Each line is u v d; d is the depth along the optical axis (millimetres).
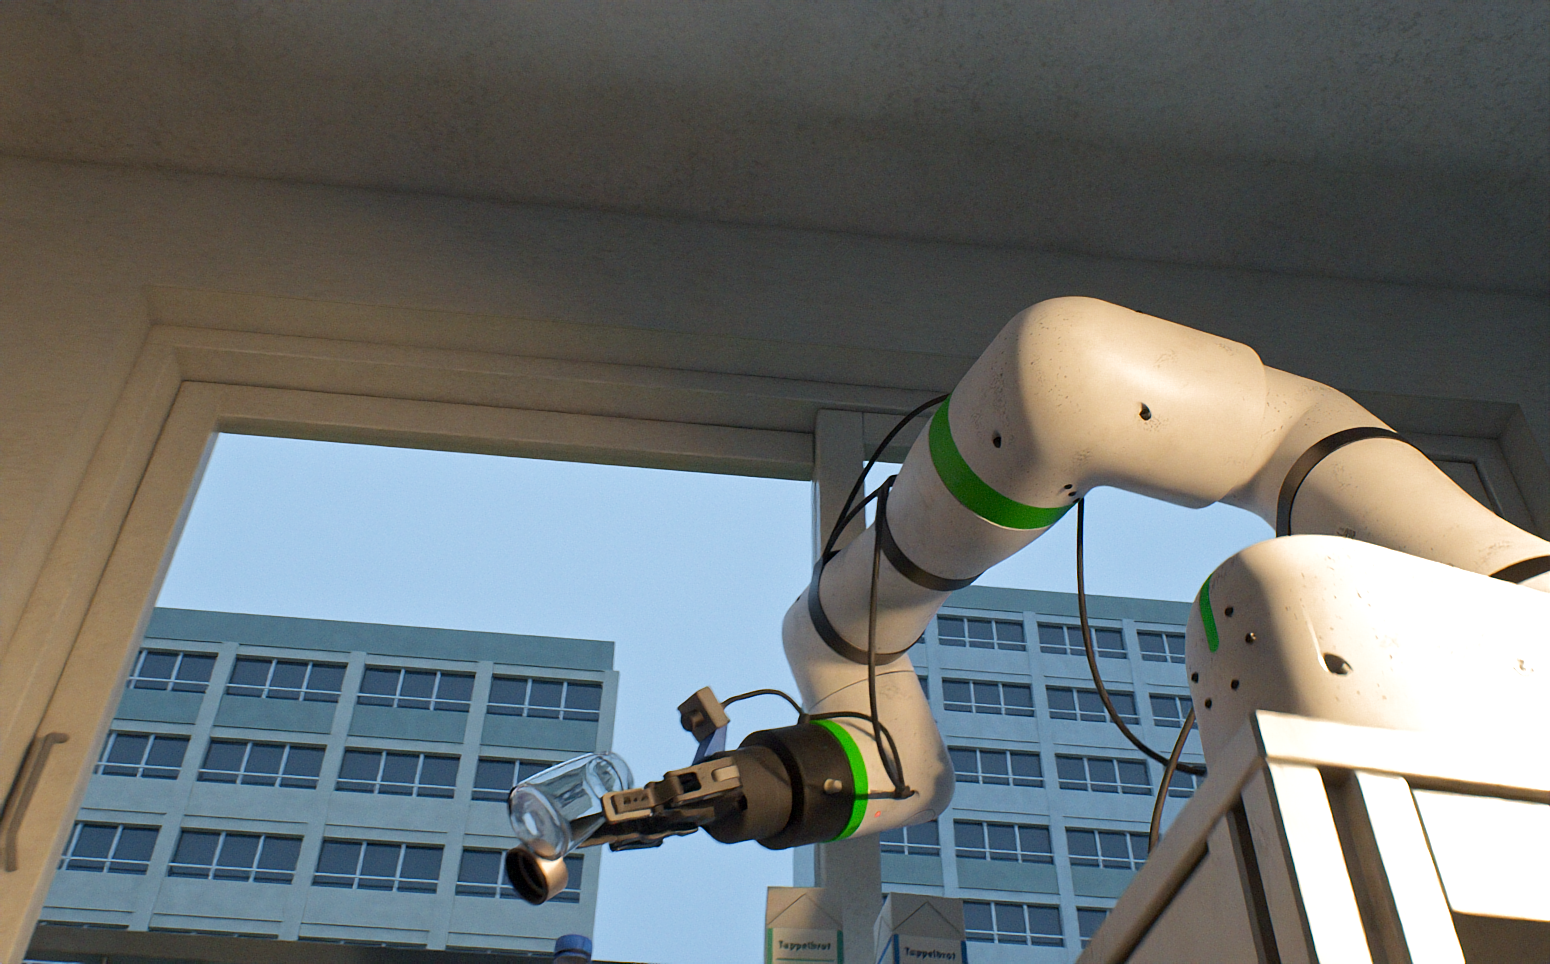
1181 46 2050
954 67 2077
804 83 2098
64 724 1712
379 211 2196
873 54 2065
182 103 2136
